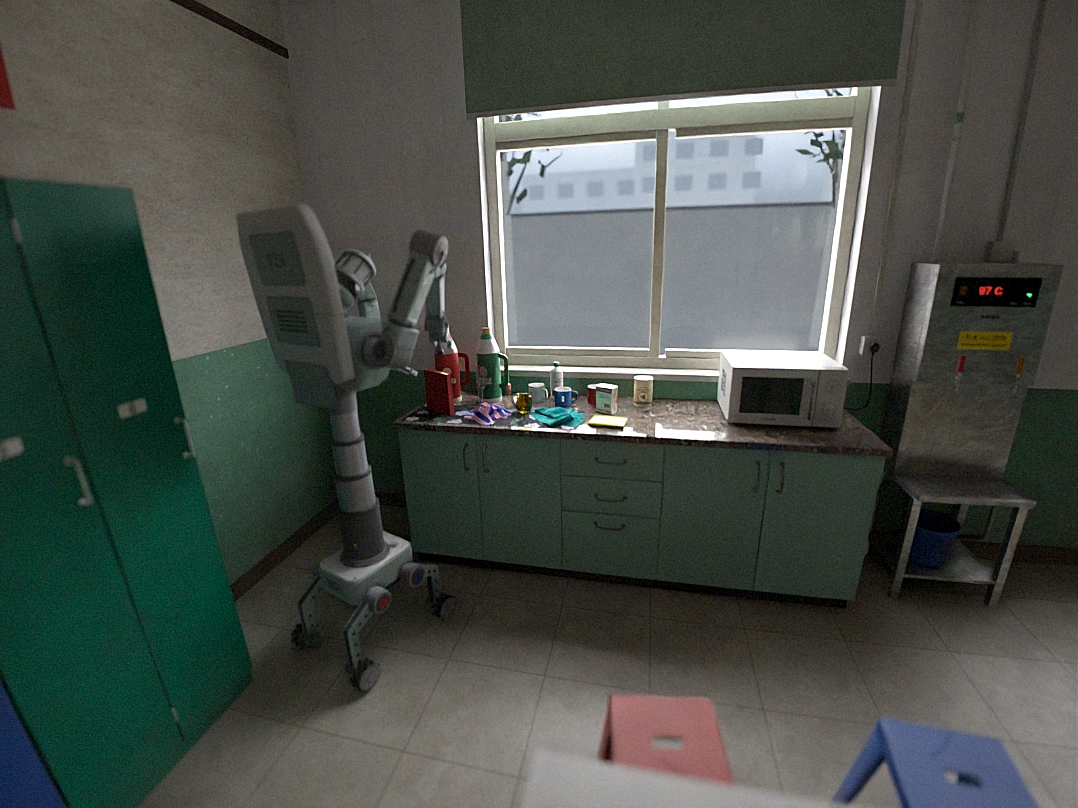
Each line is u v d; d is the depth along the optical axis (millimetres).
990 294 1880
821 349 2432
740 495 2028
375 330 1637
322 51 2426
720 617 2118
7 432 1063
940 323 1954
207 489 2138
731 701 1713
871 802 1358
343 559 1936
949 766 1038
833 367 1978
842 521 1961
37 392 1120
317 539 2806
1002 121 1892
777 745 1546
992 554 2393
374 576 1886
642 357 2624
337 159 2577
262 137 2355
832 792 1394
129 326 1332
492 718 1683
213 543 1637
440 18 2260
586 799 741
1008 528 1994
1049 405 2149
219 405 2187
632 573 2258
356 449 1809
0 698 1051
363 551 1897
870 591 2231
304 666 1918
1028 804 947
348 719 1688
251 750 1575
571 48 2161
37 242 1104
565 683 1816
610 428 2128
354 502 1842
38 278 1111
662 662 1895
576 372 2601
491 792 1440
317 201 2673
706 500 2069
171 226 1918
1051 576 2253
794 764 1482
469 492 2329
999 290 1868
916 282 2061
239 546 2325
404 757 1551
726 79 2063
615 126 2318
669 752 1113
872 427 2361
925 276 1992
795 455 1927
